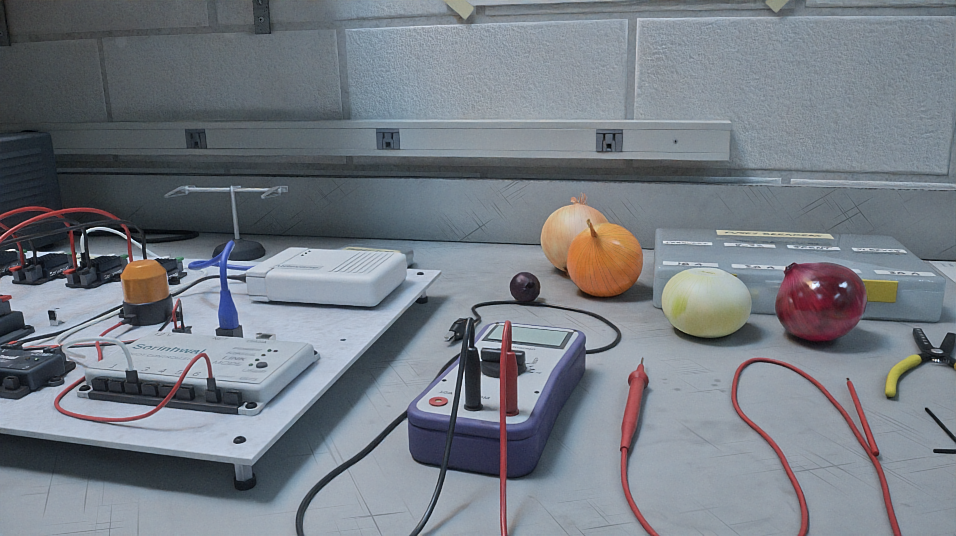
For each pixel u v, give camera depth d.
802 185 0.930
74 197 1.174
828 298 0.624
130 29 1.101
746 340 0.671
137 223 1.160
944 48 0.869
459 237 1.046
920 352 0.635
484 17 0.982
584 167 1.007
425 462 0.474
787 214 0.939
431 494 0.443
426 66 1.015
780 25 0.903
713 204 0.956
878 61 0.889
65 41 1.129
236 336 0.574
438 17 0.995
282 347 0.547
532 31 0.971
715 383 0.585
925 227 0.905
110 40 1.111
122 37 1.106
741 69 0.927
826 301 0.624
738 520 0.411
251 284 0.695
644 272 0.888
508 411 0.461
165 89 1.113
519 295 0.771
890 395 0.546
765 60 0.918
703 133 0.926
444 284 0.855
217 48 1.076
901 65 0.884
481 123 0.986
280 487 0.452
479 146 0.995
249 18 1.053
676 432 0.510
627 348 0.659
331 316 0.662
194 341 0.561
